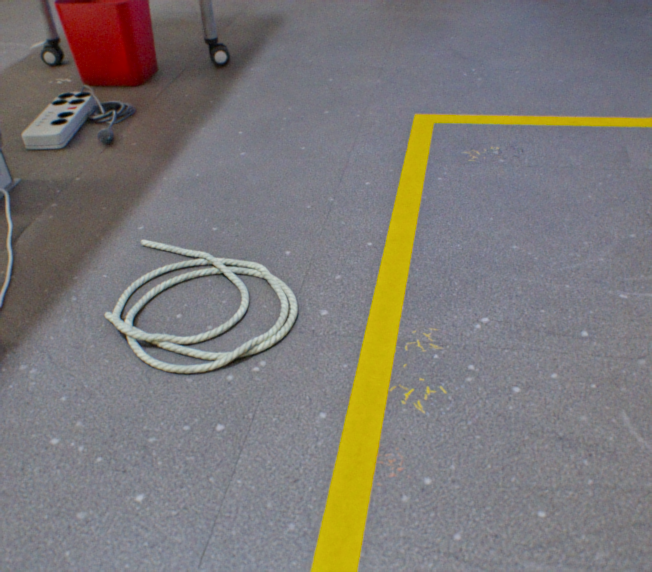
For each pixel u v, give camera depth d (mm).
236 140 1704
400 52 2152
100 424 972
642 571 751
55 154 1702
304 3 2674
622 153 1527
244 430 947
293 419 958
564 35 2187
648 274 1172
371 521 821
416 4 2569
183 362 1065
